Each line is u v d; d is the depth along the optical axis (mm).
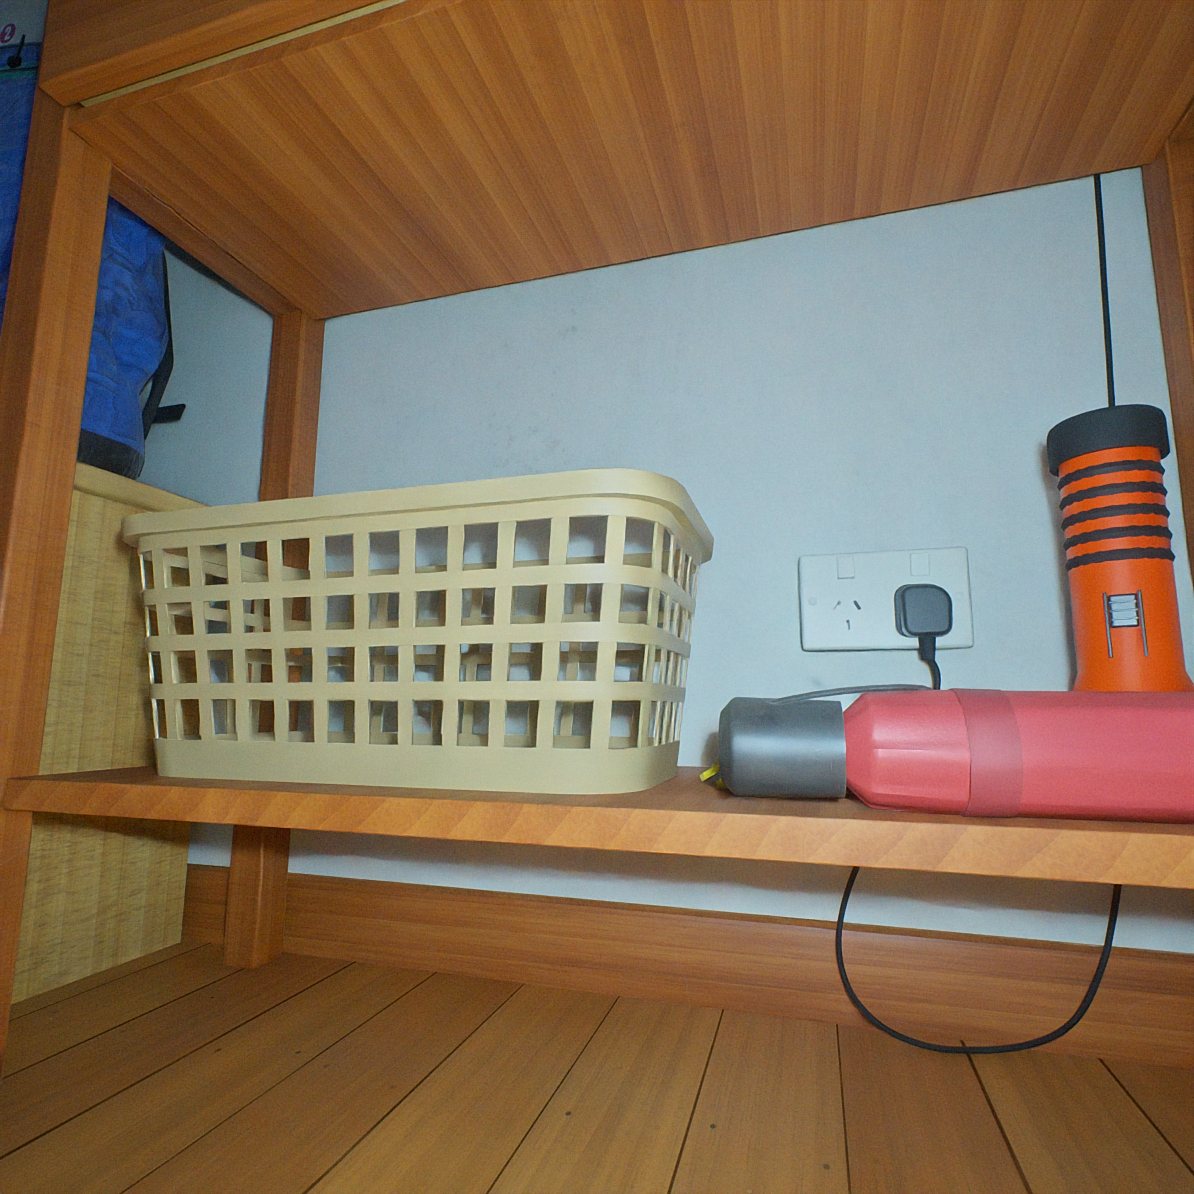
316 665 396
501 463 653
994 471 527
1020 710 272
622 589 532
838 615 512
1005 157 484
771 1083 416
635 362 627
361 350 720
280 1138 360
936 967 481
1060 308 529
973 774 268
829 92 433
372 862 633
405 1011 511
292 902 638
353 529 392
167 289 742
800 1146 356
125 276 628
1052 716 268
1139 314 513
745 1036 475
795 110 447
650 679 369
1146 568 334
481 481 363
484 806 321
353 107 446
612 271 647
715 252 619
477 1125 372
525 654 542
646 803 317
